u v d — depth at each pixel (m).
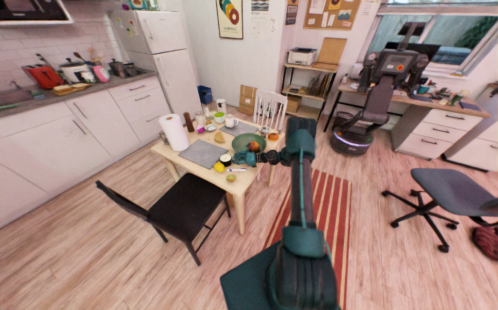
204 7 2.404
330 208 1.565
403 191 1.735
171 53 2.063
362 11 2.039
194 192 1.169
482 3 1.633
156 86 2.079
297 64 2.418
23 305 1.024
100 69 1.583
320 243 0.367
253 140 1.157
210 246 1.299
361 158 2.133
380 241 1.345
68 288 1.090
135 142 2.093
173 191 1.173
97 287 1.095
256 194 1.682
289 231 0.387
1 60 1.388
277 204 1.596
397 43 1.908
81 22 1.704
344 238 1.354
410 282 1.138
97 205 1.562
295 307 0.330
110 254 1.246
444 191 1.162
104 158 1.844
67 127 1.491
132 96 1.875
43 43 1.543
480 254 1.280
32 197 1.450
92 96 1.568
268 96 1.636
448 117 1.744
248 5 2.099
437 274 1.176
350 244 1.324
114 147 1.896
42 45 1.542
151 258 1.230
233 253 1.263
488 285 1.131
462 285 1.129
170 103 2.313
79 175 1.695
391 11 1.937
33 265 1.186
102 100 1.646
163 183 1.776
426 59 1.443
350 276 1.160
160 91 2.149
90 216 1.477
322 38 2.406
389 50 1.487
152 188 1.723
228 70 2.855
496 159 1.808
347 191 1.720
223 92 3.228
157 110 2.205
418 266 1.212
